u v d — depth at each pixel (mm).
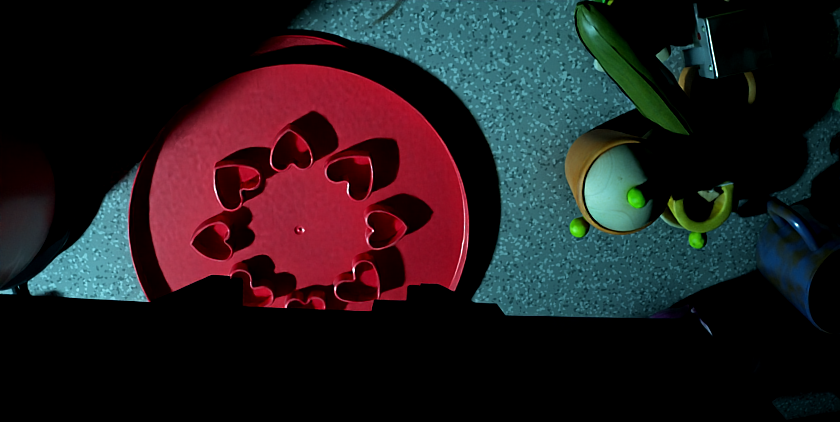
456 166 646
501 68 642
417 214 669
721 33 584
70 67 603
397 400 64
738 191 674
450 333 70
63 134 599
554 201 682
